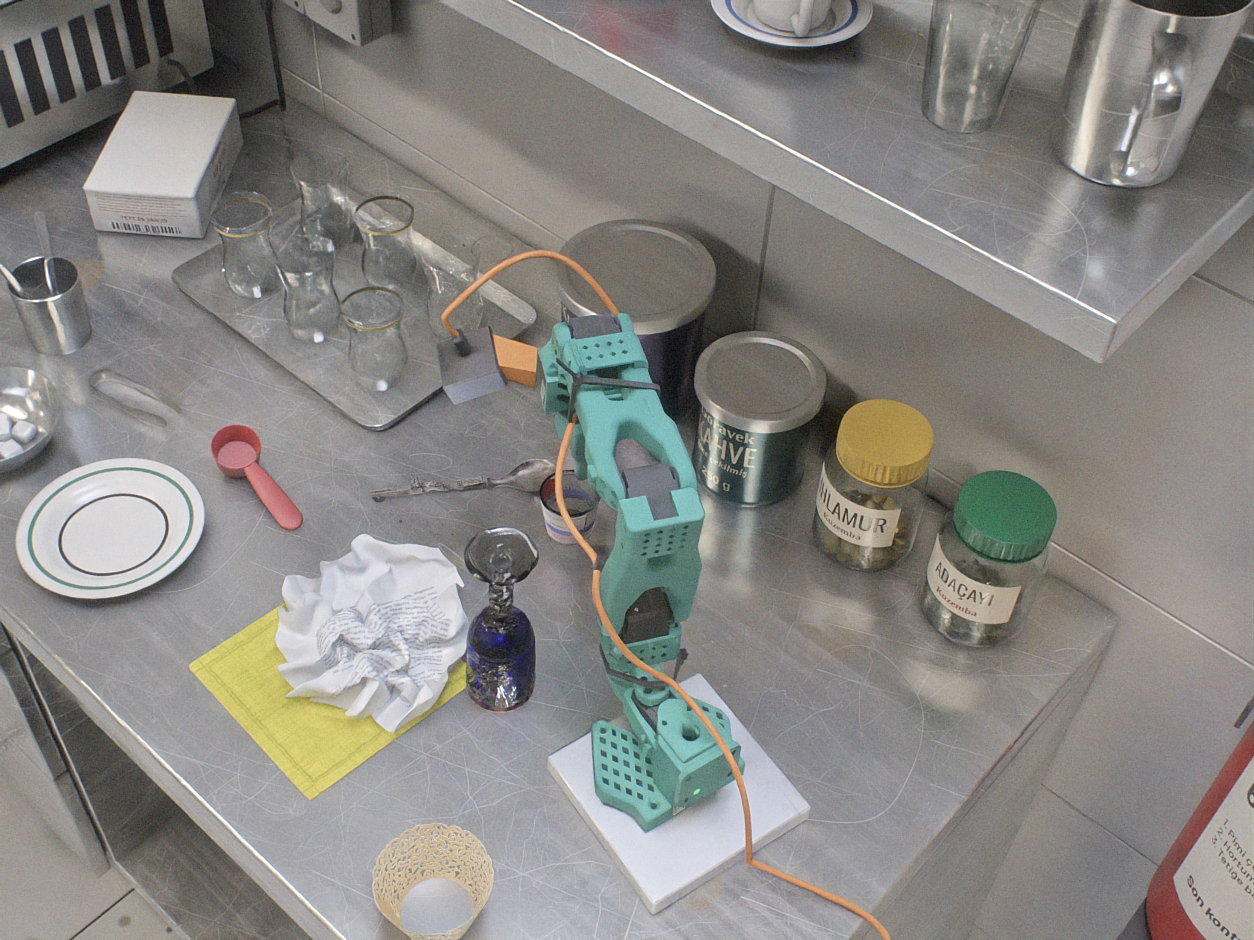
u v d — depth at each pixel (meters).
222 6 1.664
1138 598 1.191
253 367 1.352
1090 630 1.189
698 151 1.259
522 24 0.932
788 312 1.292
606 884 1.023
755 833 1.034
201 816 1.075
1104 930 1.471
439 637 1.136
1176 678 1.211
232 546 1.210
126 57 1.528
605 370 0.991
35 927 1.899
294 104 1.634
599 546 1.227
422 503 1.250
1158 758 1.279
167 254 1.454
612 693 1.129
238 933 1.717
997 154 0.838
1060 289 0.760
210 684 1.119
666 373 1.267
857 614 1.190
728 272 1.318
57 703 1.533
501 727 1.105
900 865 1.042
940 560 1.136
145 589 1.177
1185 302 1.009
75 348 1.353
